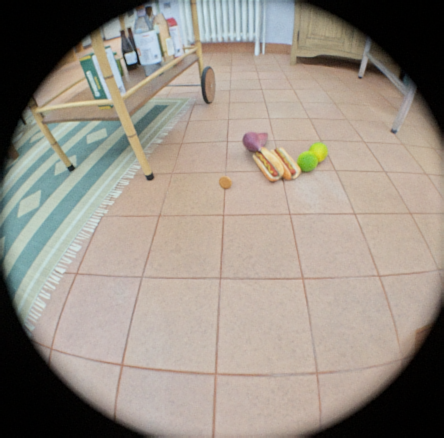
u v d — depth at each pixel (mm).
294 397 336
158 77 738
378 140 822
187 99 1147
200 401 341
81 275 508
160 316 441
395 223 557
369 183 661
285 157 688
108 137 937
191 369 376
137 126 980
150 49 655
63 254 547
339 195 634
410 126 909
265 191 660
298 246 532
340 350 379
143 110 1097
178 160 786
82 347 399
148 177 704
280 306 443
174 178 722
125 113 525
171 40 730
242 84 1265
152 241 567
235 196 653
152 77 609
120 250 551
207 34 1710
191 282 487
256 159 717
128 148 859
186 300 461
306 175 697
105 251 551
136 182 721
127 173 756
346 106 1031
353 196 628
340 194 636
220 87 1247
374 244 520
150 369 378
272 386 351
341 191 644
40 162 865
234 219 597
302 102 1063
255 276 488
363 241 528
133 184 716
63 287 488
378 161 734
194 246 548
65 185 737
